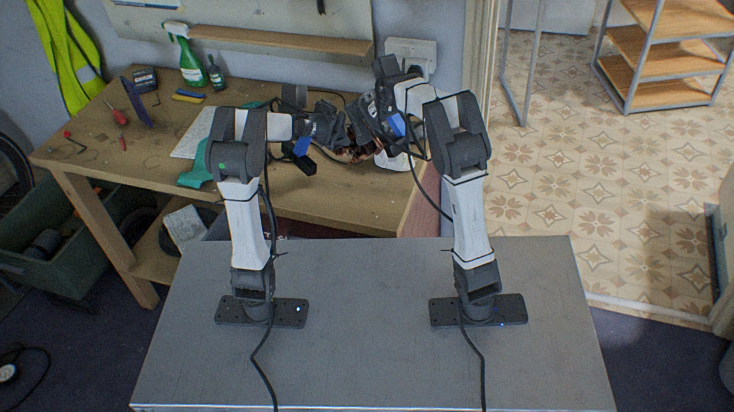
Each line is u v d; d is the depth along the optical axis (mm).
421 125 1288
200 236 2193
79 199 1862
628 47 2967
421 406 1029
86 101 2100
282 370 1104
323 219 1436
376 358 1105
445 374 1069
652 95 2969
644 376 1966
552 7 3482
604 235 2420
